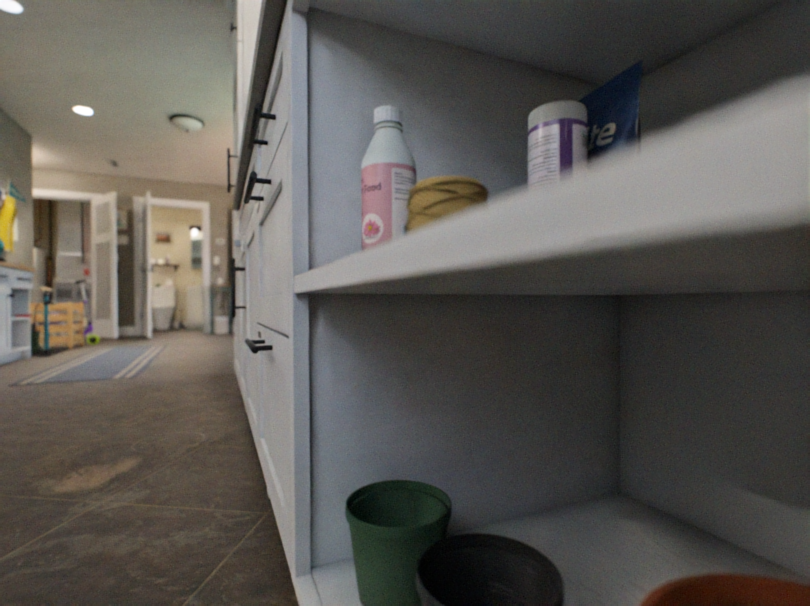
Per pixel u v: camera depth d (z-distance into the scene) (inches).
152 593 26.98
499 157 26.55
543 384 28.01
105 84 149.69
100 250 244.07
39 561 30.33
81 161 229.60
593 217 4.30
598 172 4.23
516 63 27.02
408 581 18.07
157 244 333.81
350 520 18.82
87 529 34.73
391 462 23.84
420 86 24.40
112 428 63.42
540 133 19.94
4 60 134.07
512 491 27.09
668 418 27.43
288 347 22.49
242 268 55.29
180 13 113.49
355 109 22.91
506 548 16.90
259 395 38.79
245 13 73.14
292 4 20.77
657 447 28.13
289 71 21.50
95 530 34.58
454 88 25.27
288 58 21.77
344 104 22.67
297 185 21.27
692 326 25.98
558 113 19.48
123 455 51.97
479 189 13.79
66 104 164.23
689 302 26.14
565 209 4.64
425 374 24.63
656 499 28.21
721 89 24.32
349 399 22.87
